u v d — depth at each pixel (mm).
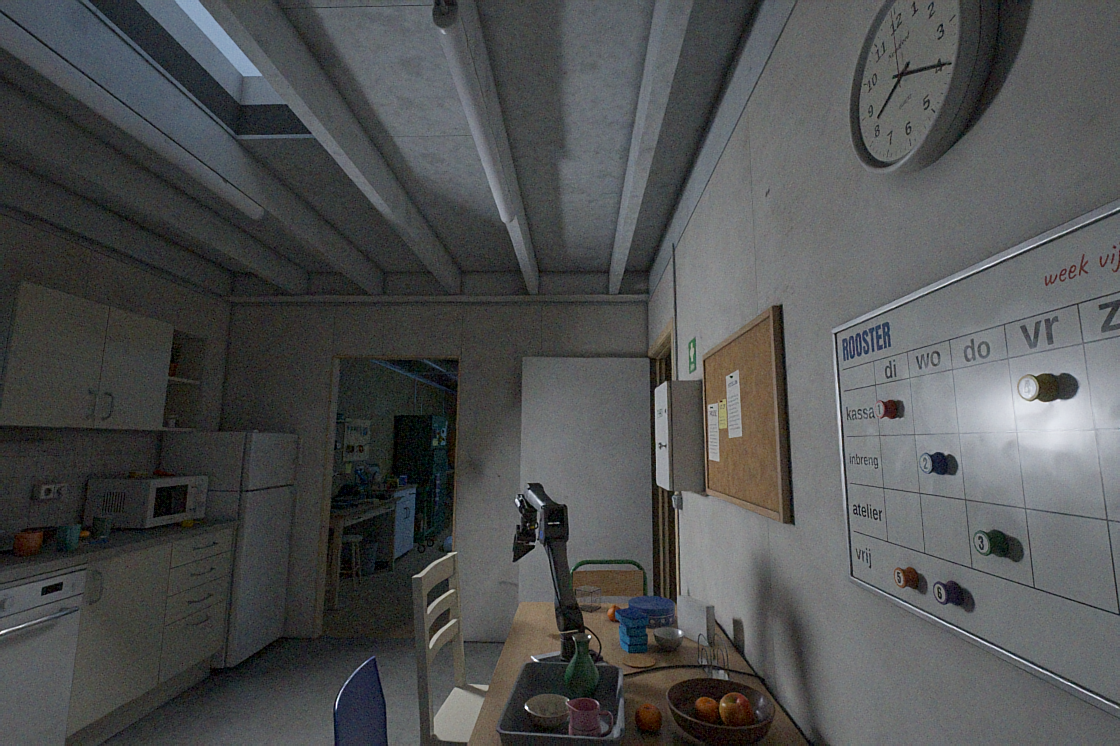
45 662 2113
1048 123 588
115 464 3106
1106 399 509
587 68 1844
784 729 1223
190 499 3177
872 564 918
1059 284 560
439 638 1910
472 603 3785
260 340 4119
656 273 3563
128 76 1741
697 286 2352
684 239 2645
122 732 2534
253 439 3393
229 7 1353
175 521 3057
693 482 2195
